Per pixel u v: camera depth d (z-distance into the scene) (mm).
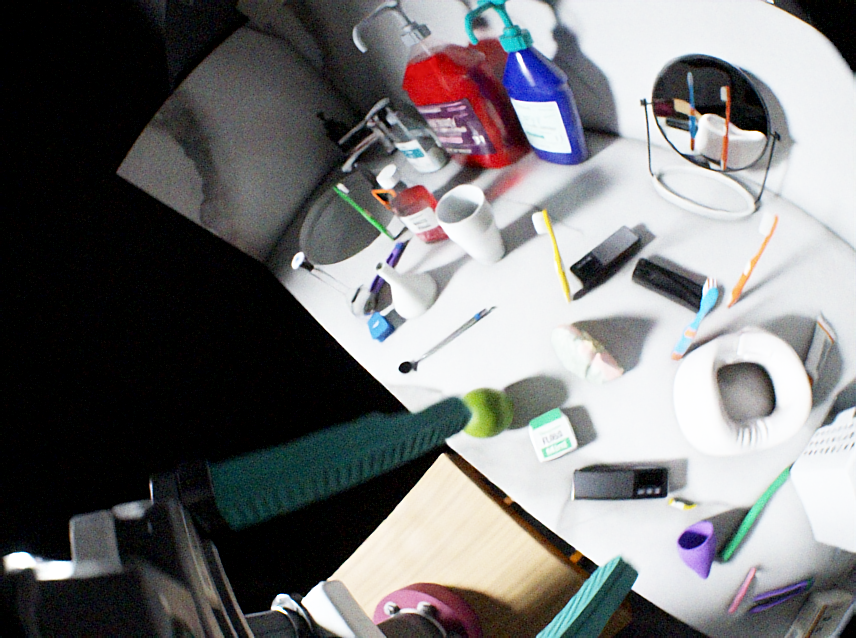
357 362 1462
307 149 840
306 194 923
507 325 429
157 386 824
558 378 369
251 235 863
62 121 217
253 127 685
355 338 574
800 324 199
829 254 167
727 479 218
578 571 319
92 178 405
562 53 328
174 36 219
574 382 357
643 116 345
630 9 174
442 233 521
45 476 505
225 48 469
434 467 458
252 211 827
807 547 102
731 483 213
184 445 1087
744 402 232
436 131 514
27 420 429
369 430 102
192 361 899
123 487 878
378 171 778
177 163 585
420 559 412
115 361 673
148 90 394
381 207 922
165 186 593
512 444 370
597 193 418
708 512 217
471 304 470
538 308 413
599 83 344
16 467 347
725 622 134
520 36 269
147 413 909
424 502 445
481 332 446
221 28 383
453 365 451
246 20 447
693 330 218
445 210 419
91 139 339
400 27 423
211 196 711
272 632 221
